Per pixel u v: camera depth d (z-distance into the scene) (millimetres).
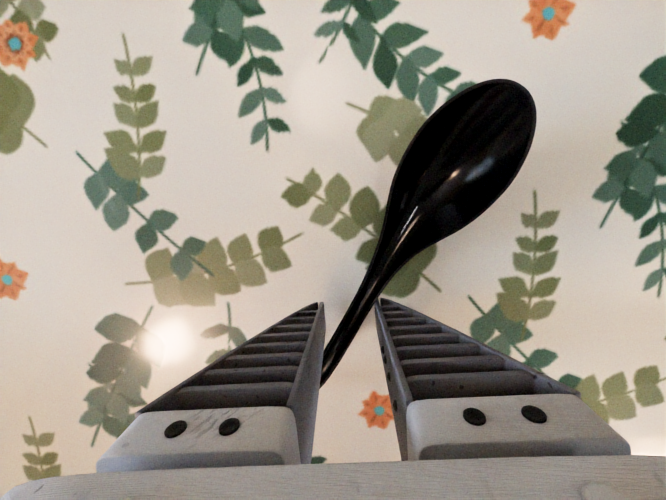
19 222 156
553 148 146
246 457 58
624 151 145
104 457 59
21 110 149
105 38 143
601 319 157
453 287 156
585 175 147
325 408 167
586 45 139
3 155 152
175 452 59
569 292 155
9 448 175
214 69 144
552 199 149
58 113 149
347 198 151
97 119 149
